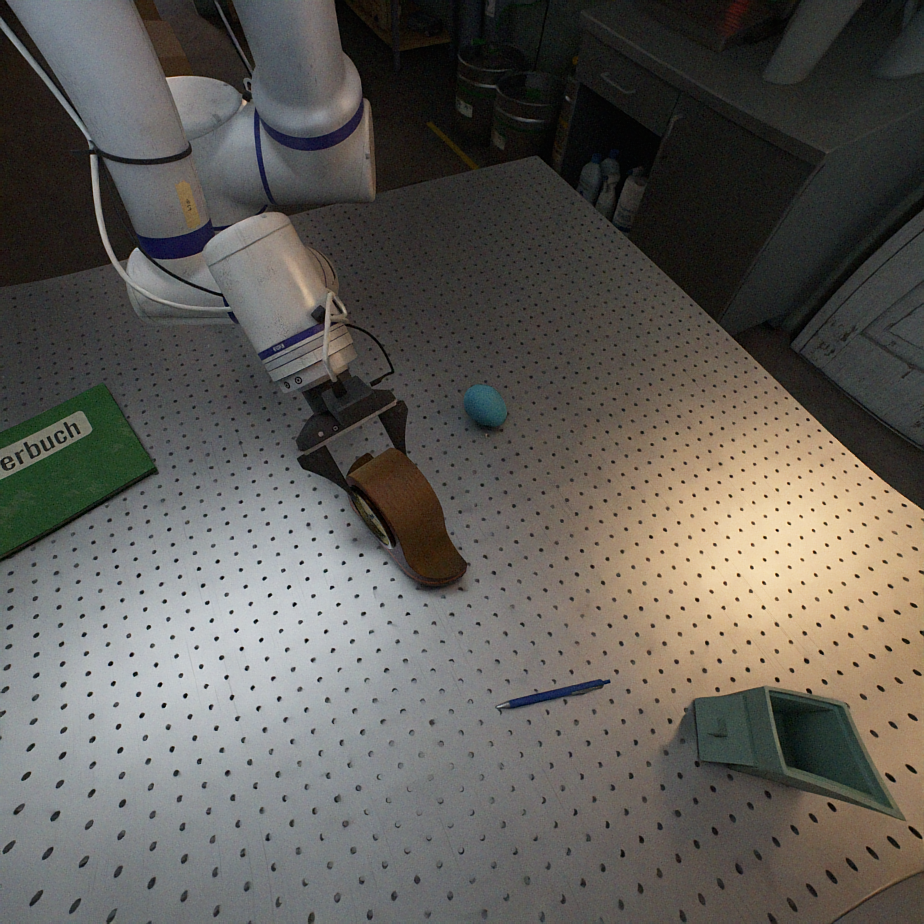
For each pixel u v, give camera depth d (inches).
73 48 17.94
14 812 21.51
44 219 95.37
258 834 20.78
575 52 101.36
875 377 72.84
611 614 26.04
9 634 24.79
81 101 18.96
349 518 28.52
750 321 74.19
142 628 25.05
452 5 128.20
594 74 70.37
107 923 19.91
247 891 19.96
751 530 28.72
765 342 82.82
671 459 31.15
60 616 25.23
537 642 25.22
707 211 63.13
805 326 81.10
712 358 35.75
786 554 27.97
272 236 19.77
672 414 33.00
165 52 82.98
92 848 20.76
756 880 20.76
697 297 69.83
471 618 25.76
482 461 30.74
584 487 29.96
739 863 20.91
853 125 51.13
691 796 21.85
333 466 23.30
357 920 19.57
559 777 22.12
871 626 26.01
